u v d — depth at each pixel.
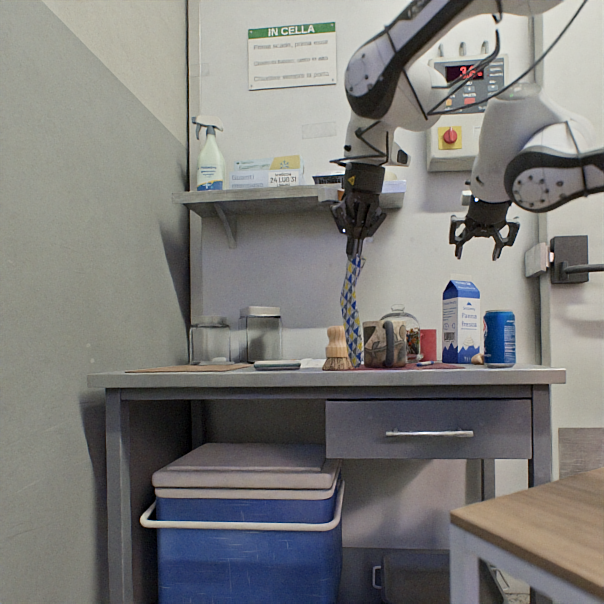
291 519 0.932
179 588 0.948
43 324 0.800
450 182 1.325
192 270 1.393
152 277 1.194
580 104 1.207
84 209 0.917
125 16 1.074
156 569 1.185
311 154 1.362
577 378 1.207
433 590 1.063
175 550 0.949
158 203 1.231
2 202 0.714
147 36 1.178
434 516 1.328
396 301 1.339
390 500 1.339
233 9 1.385
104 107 0.988
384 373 0.824
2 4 0.710
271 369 0.901
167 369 0.963
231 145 1.385
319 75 1.356
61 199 0.850
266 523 0.898
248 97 1.380
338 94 1.355
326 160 1.358
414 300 1.334
